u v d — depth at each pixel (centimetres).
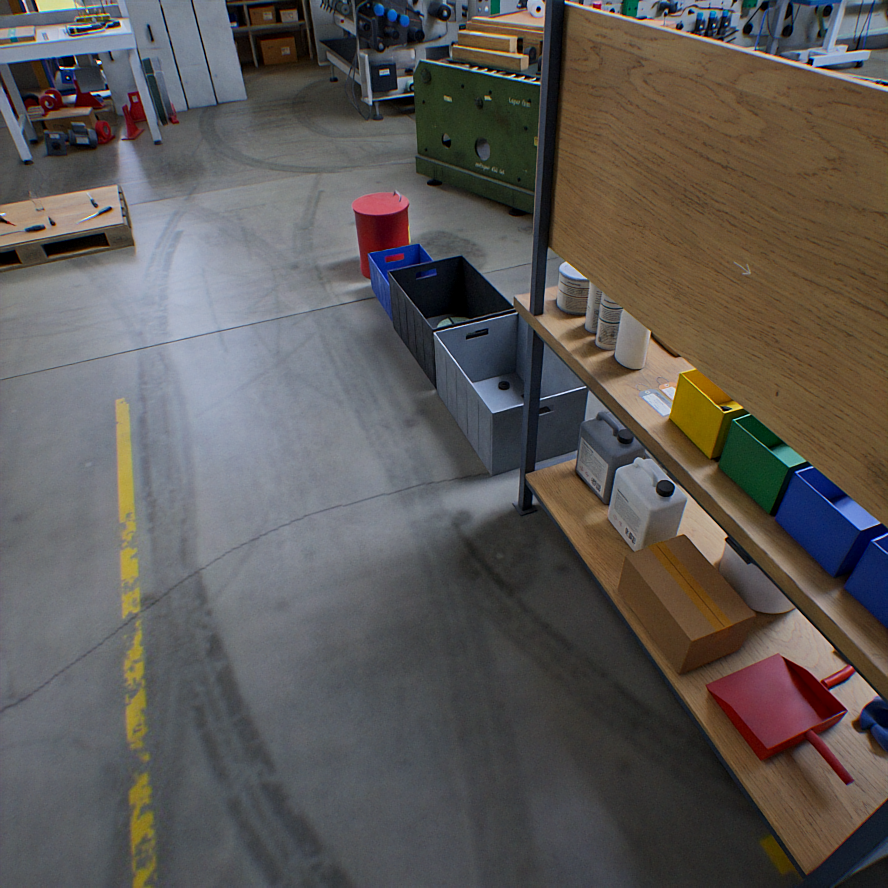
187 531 245.4
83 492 262.7
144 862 163.1
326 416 294.0
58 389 316.3
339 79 762.1
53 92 647.2
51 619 217.9
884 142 83.3
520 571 226.8
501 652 203.8
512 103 413.1
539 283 179.8
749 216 107.4
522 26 441.5
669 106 117.6
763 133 100.3
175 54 667.1
